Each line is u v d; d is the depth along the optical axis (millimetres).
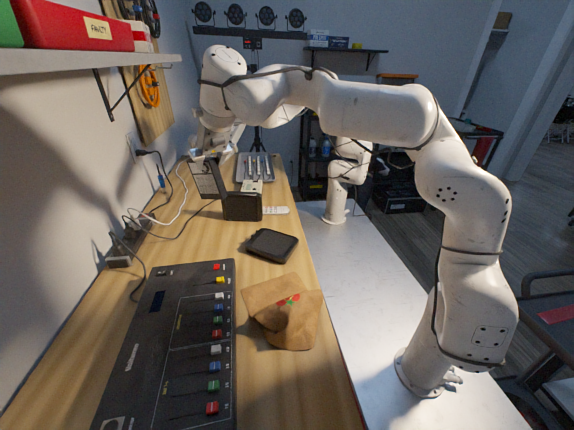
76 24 413
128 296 639
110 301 624
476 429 553
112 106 838
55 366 492
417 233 2420
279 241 818
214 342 495
